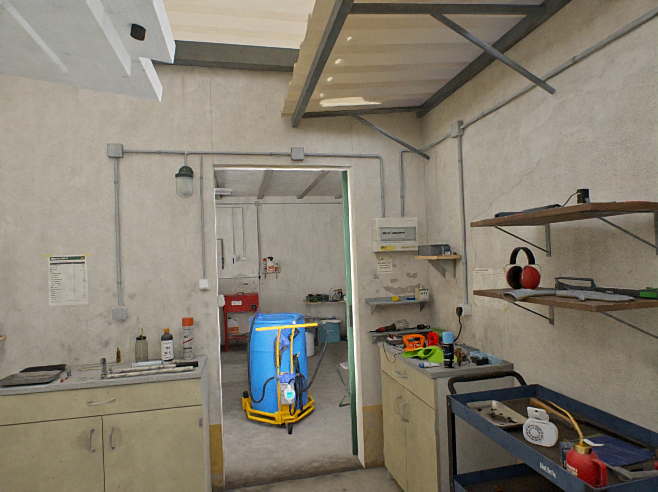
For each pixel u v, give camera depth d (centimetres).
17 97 233.7
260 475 270.5
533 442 132.8
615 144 142.0
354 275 282.8
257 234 709.4
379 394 277.7
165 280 249.2
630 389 139.3
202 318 253.5
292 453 299.9
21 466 195.2
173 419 211.2
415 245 276.9
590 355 155.3
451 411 163.8
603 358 149.7
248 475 271.0
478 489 164.9
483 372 179.6
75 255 238.4
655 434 125.1
